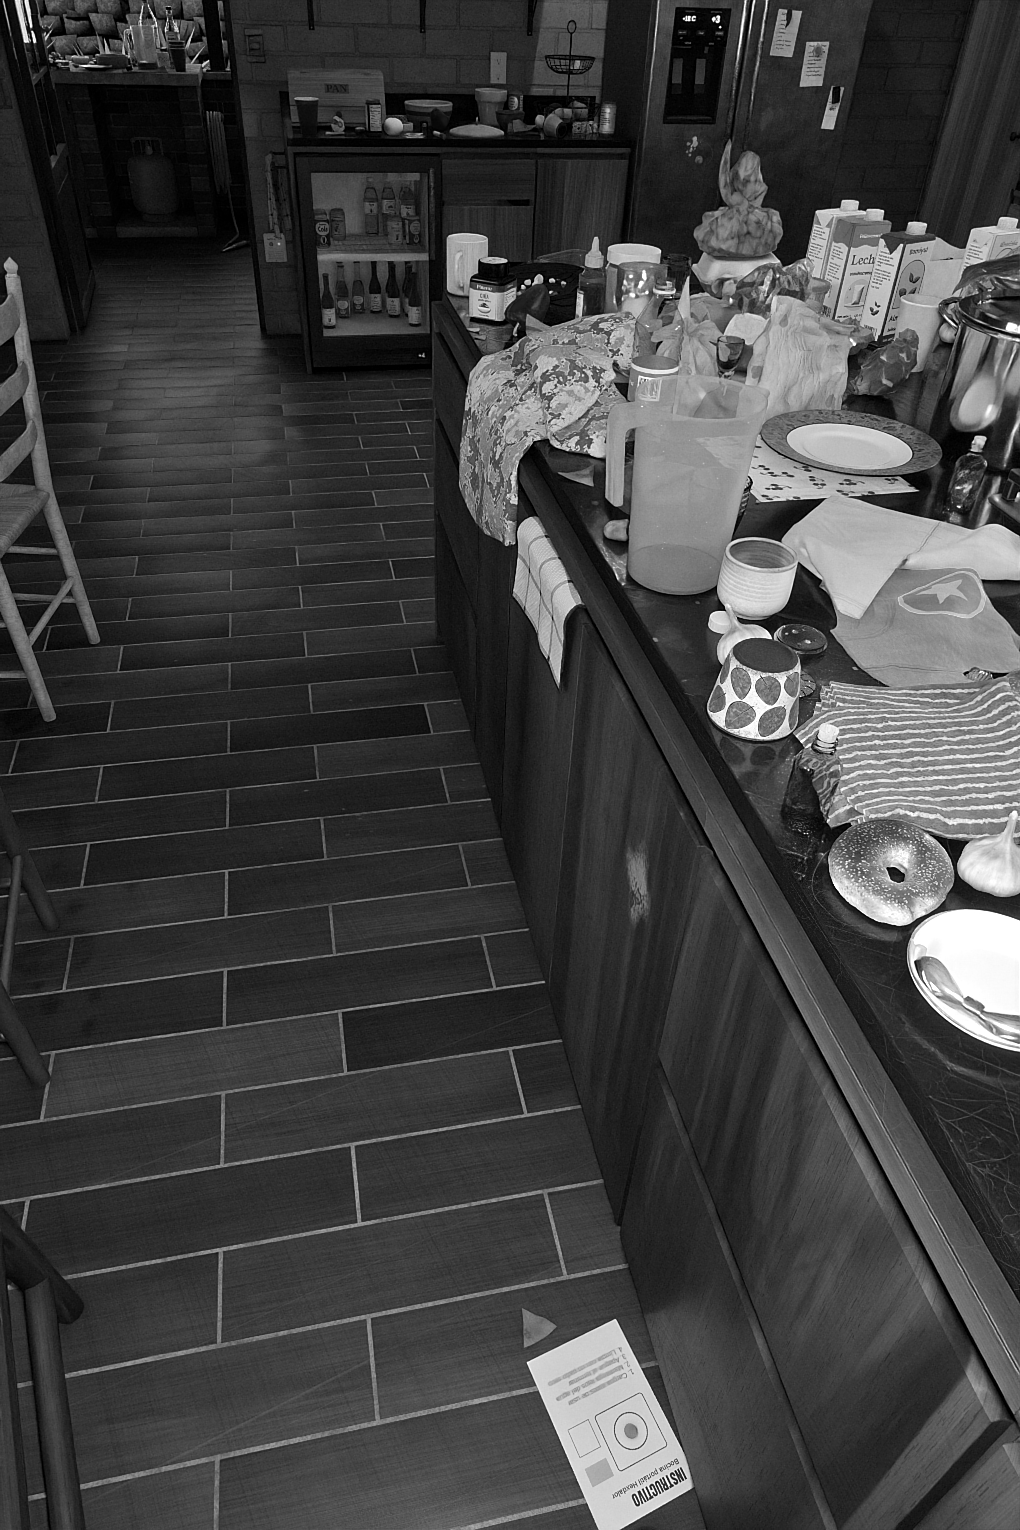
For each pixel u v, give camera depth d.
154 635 2.801
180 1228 1.506
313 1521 1.230
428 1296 1.440
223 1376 1.351
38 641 2.759
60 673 2.642
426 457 3.860
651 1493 1.261
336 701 2.580
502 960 1.927
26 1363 1.357
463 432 1.903
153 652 2.734
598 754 1.286
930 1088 0.670
